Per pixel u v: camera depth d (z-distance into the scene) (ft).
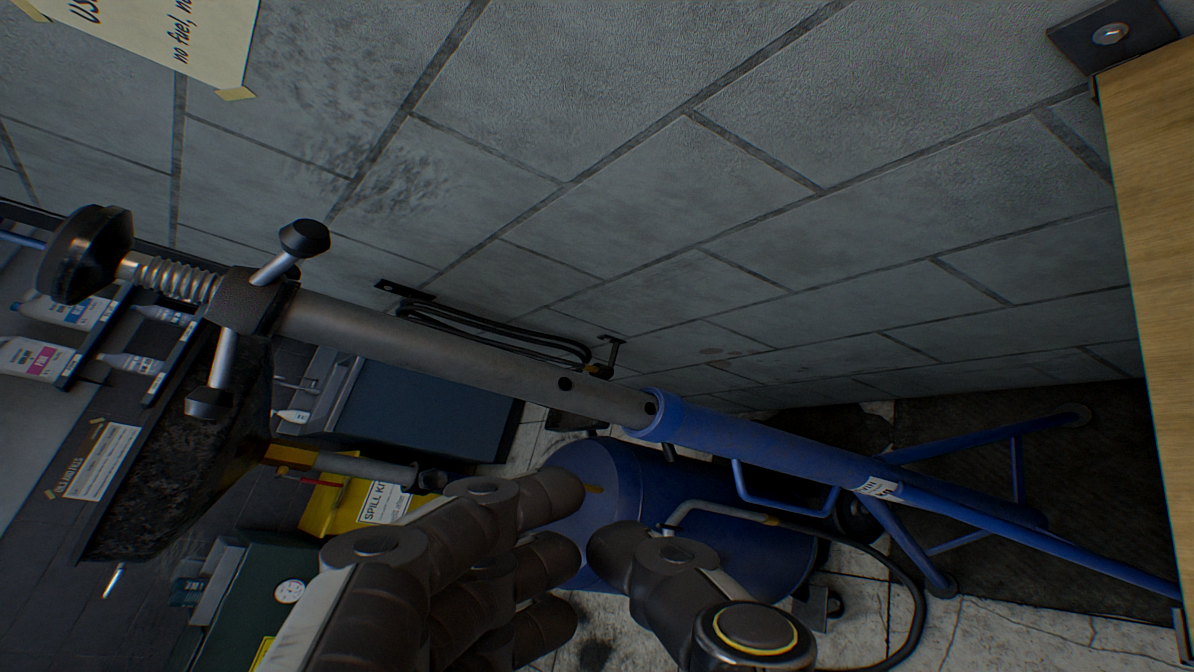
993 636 3.813
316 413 10.095
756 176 2.421
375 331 1.592
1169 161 1.438
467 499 0.551
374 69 2.162
